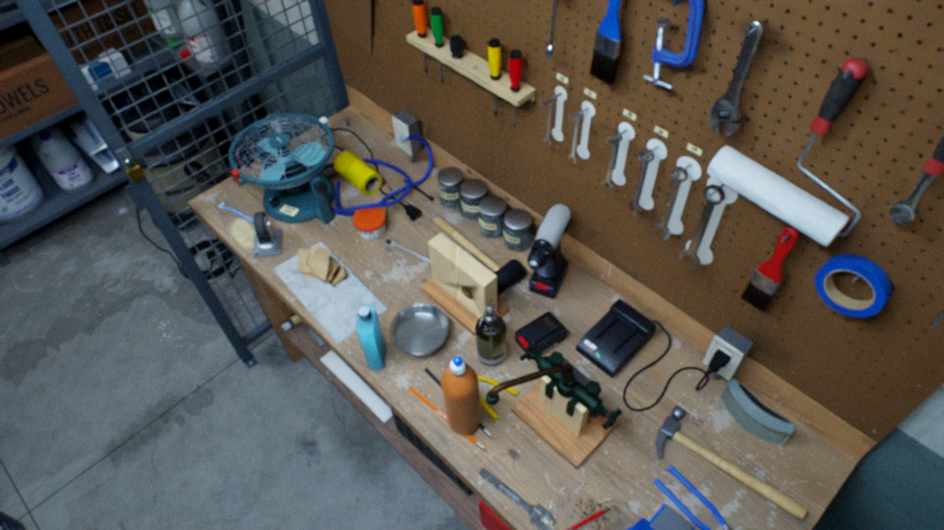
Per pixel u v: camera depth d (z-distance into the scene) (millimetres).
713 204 1266
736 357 1445
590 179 1552
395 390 1603
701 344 1619
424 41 1637
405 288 1792
